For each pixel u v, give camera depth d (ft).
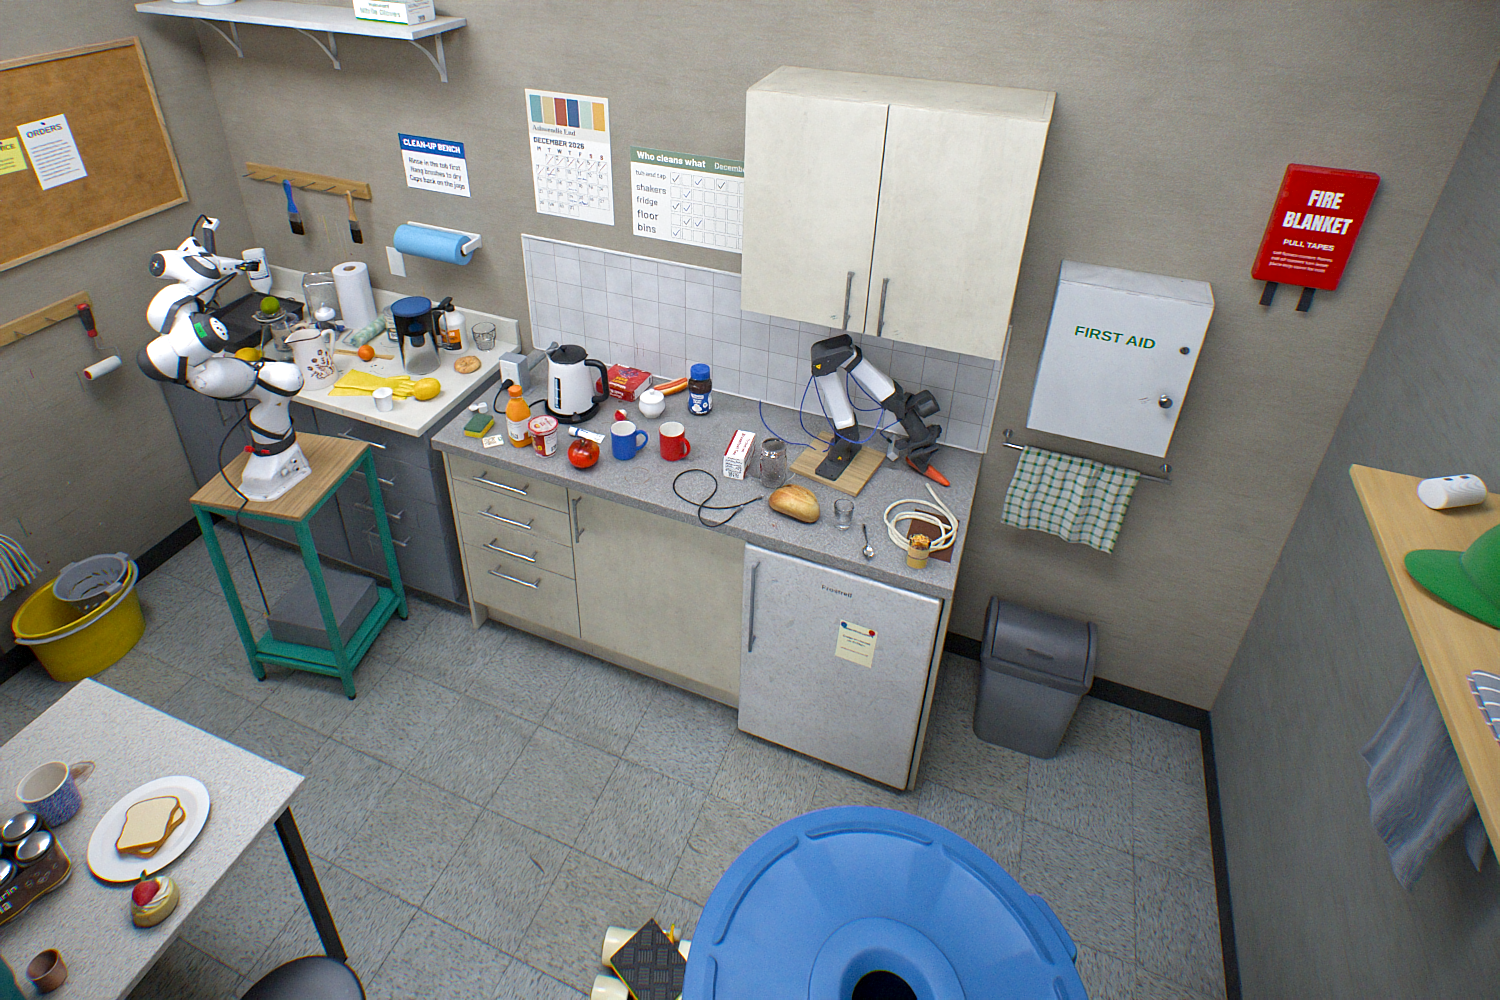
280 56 10.073
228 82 10.588
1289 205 6.608
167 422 11.043
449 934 7.515
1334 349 7.065
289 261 11.653
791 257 7.523
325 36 9.681
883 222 7.046
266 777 6.222
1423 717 4.524
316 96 10.135
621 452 8.569
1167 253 7.236
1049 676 8.349
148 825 5.818
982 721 9.029
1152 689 9.304
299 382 8.347
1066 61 6.880
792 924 5.043
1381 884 5.213
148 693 9.631
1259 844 7.136
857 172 6.940
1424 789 4.383
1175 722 9.366
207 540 8.737
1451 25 5.861
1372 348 6.934
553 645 10.244
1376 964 5.090
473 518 9.473
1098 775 8.837
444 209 10.153
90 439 10.144
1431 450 5.683
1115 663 9.339
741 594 8.353
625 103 8.591
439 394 9.644
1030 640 8.458
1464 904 4.416
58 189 9.246
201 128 10.706
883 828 5.514
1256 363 7.355
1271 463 7.692
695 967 4.846
